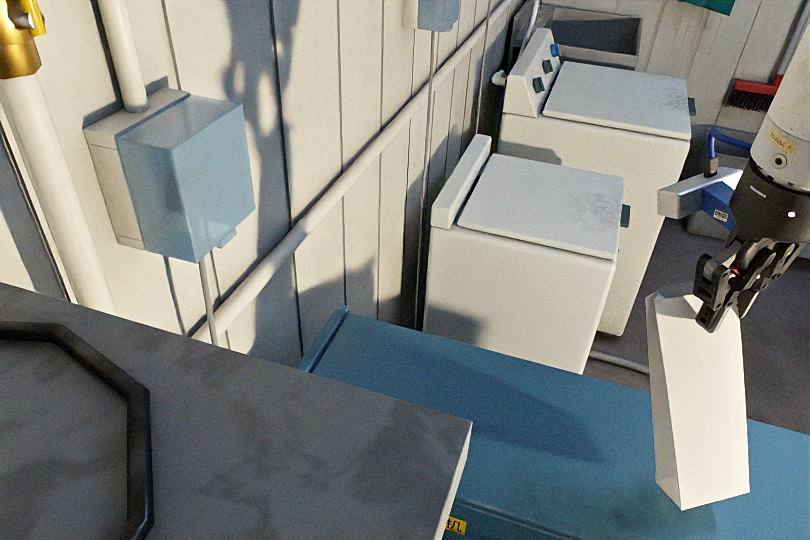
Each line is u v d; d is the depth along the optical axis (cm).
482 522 69.7
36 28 34.1
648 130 176.8
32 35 34.3
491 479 70.5
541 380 83.3
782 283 256.8
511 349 157.7
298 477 25.1
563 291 141.9
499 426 76.7
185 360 30.1
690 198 54.8
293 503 24.2
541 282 142.4
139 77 50.4
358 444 26.6
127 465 24.6
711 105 281.9
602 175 164.4
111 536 22.8
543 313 147.5
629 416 78.9
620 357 216.7
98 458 25.4
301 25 78.8
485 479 70.4
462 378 82.9
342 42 92.0
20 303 32.9
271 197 81.9
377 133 117.0
